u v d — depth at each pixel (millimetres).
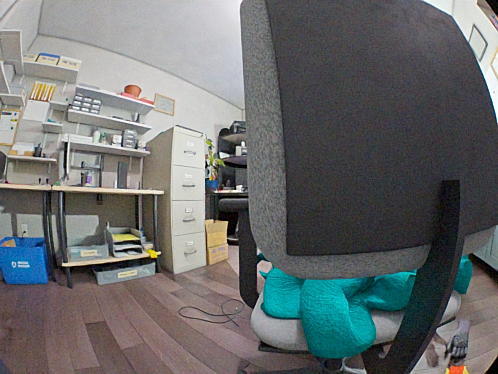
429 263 113
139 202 1879
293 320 240
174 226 1486
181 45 1671
